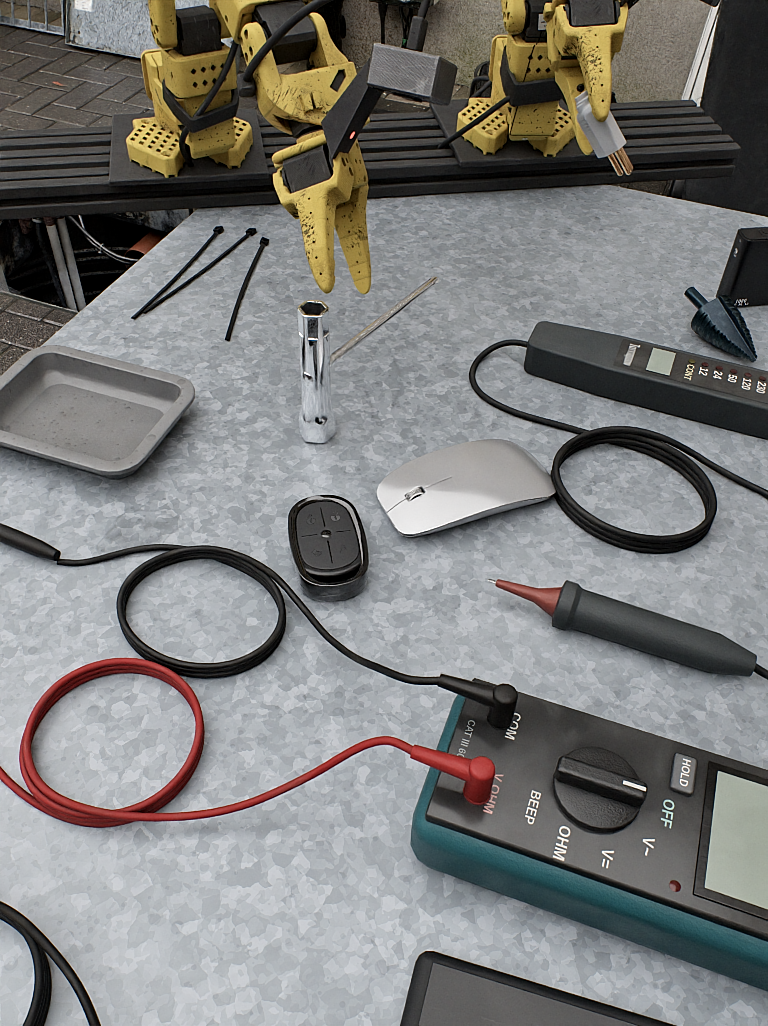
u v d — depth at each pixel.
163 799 0.419
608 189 0.865
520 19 0.726
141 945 0.381
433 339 0.688
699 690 0.477
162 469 0.581
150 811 0.419
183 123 0.725
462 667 0.482
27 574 0.518
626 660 0.489
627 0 0.610
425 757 0.377
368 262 0.619
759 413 0.605
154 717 0.456
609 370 0.627
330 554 0.516
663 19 2.714
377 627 0.499
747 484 0.581
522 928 0.390
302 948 0.382
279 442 0.602
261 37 0.558
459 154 0.825
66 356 0.627
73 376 0.632
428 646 0.491
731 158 0.873
